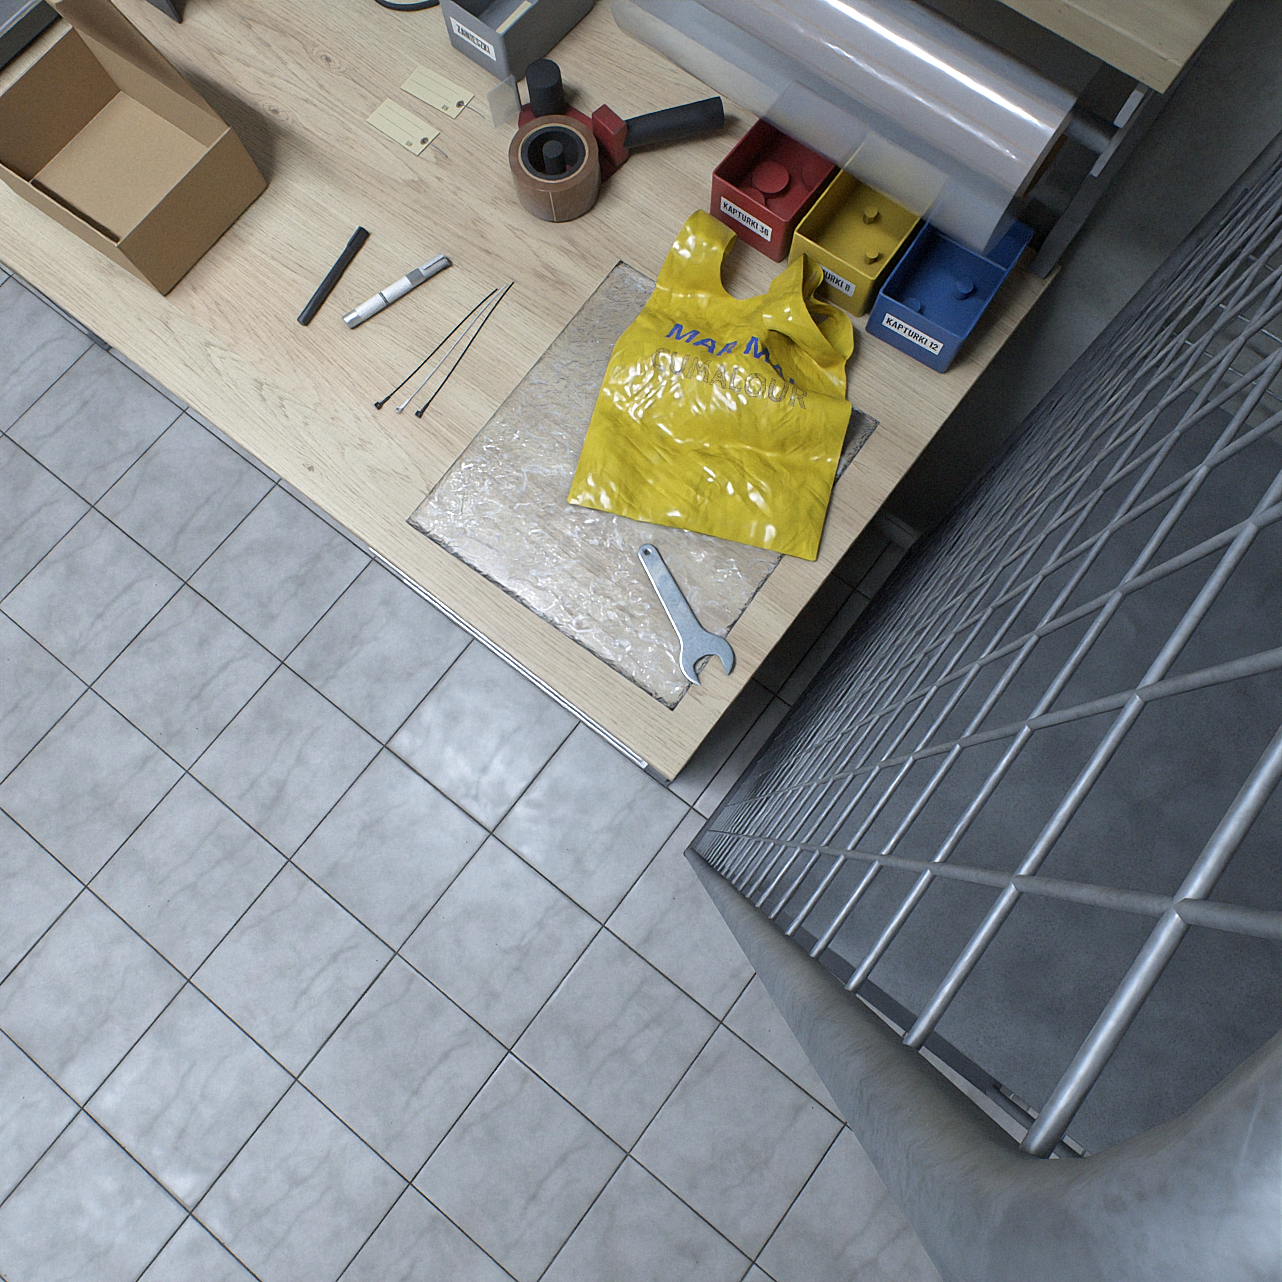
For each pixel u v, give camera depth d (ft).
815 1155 5.148
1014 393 3.937
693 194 3.208
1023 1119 4.233
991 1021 2.561
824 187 3.005
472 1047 5.309
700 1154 5.158
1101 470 2.942
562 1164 5.158
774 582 2.871
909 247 2.885
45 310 6.498
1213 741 2.733
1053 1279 0.291
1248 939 2.601
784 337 2.981
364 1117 5.231
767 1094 5.225
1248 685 2.771
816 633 5.854
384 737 5.742
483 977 5.399
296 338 3.101
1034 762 2.727
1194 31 1.665
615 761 5.684
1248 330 1.113
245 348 3.095
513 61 3.233
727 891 1.857
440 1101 5.245
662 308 3.080
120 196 3.233
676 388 2.931
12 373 6.384
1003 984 2.584
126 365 6.390
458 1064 5.289
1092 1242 0.282
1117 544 2.882
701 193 3.209
